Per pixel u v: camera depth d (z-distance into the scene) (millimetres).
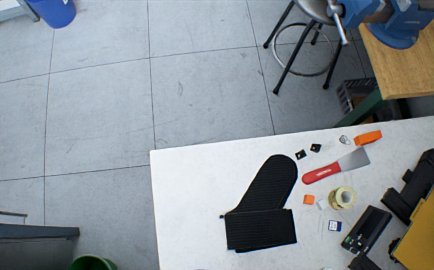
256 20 1723
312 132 736
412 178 673
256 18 1727
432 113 1286
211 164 713
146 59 1645
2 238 843
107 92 1587
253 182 693
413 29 681
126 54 1655
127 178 1454
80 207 1411
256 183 691
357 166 707
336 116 1549
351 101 1563
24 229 928
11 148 1495
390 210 679
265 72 1621
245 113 1552
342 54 1661
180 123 1536
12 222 1381
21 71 1633
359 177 703
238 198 690
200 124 1535
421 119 748
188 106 1563
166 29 1703
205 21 1719
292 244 659
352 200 638
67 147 1498
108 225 1388
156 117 1546
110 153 1490
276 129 1528
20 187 1435
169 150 723
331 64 1404
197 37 1686
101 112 1554
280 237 654
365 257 606
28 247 969
